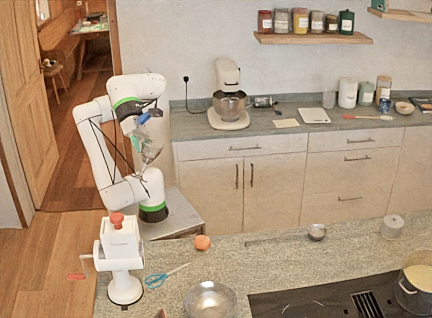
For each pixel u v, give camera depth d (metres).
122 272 1.319
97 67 6.663
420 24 2.607
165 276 1.464
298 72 2.724
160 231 1.962
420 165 2.745
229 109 2.376
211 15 2.470
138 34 2.480
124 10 2.390
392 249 1.533
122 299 1.337
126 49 2.520
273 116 2.611
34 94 3.377
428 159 2.727
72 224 3.171
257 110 2.694
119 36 2.471
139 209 2.033
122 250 1.242
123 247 1.236
